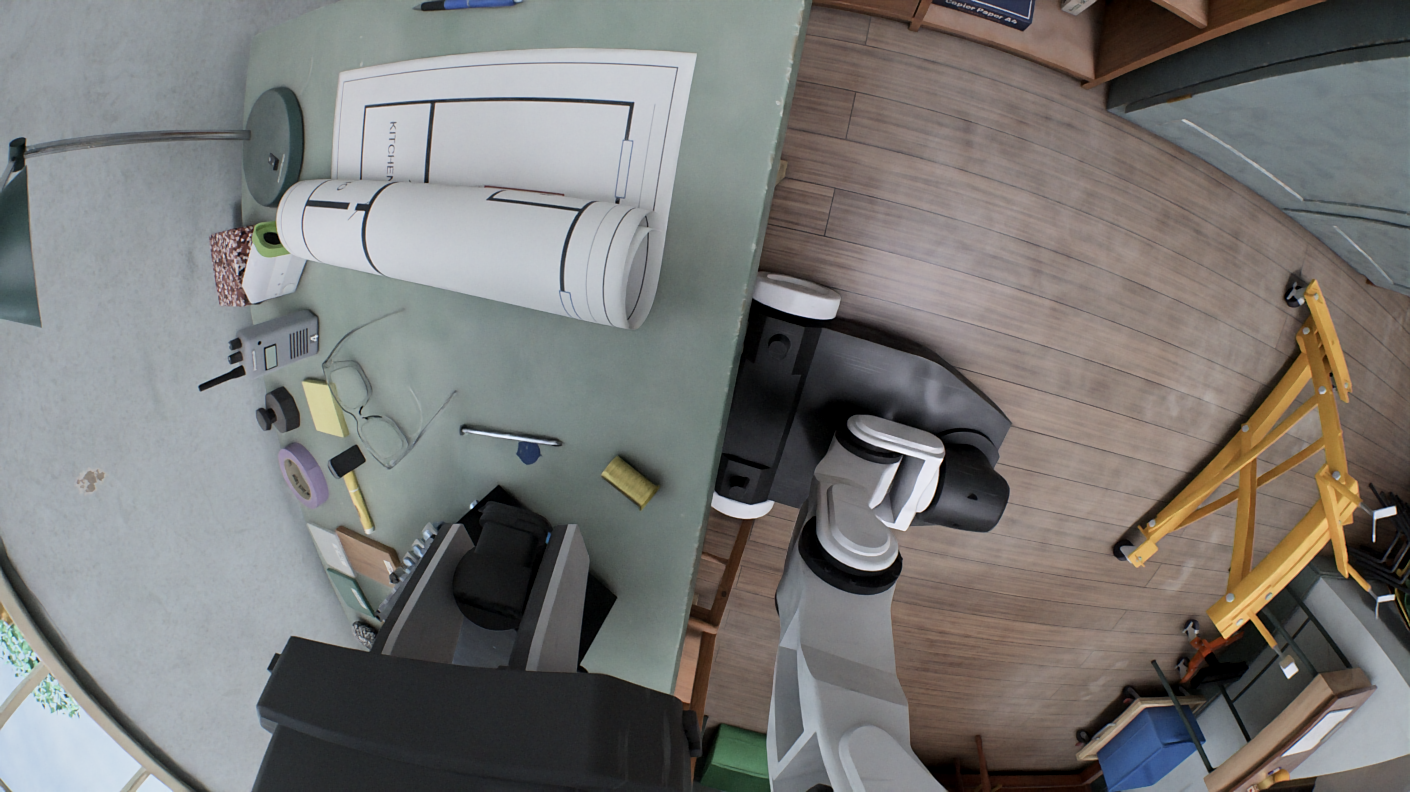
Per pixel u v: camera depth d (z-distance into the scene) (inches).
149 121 9.43
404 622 3.91
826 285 42.07
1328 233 22.99
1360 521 34.69
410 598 4.23
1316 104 11.24
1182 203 31.67
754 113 11.54
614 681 3.32
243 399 20.08
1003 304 39.36
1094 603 49.07
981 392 39.67
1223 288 33.07
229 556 19.17
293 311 17.71
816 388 38.79
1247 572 28.40
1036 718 59.31
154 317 13.02
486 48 11.87
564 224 11.04
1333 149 13.15
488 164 13.33
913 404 37.67
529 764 2.57
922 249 39.20
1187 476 40.66
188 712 13.25
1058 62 28.42
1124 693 52.62
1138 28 21.22
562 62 11.76
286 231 12.63
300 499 22.13
